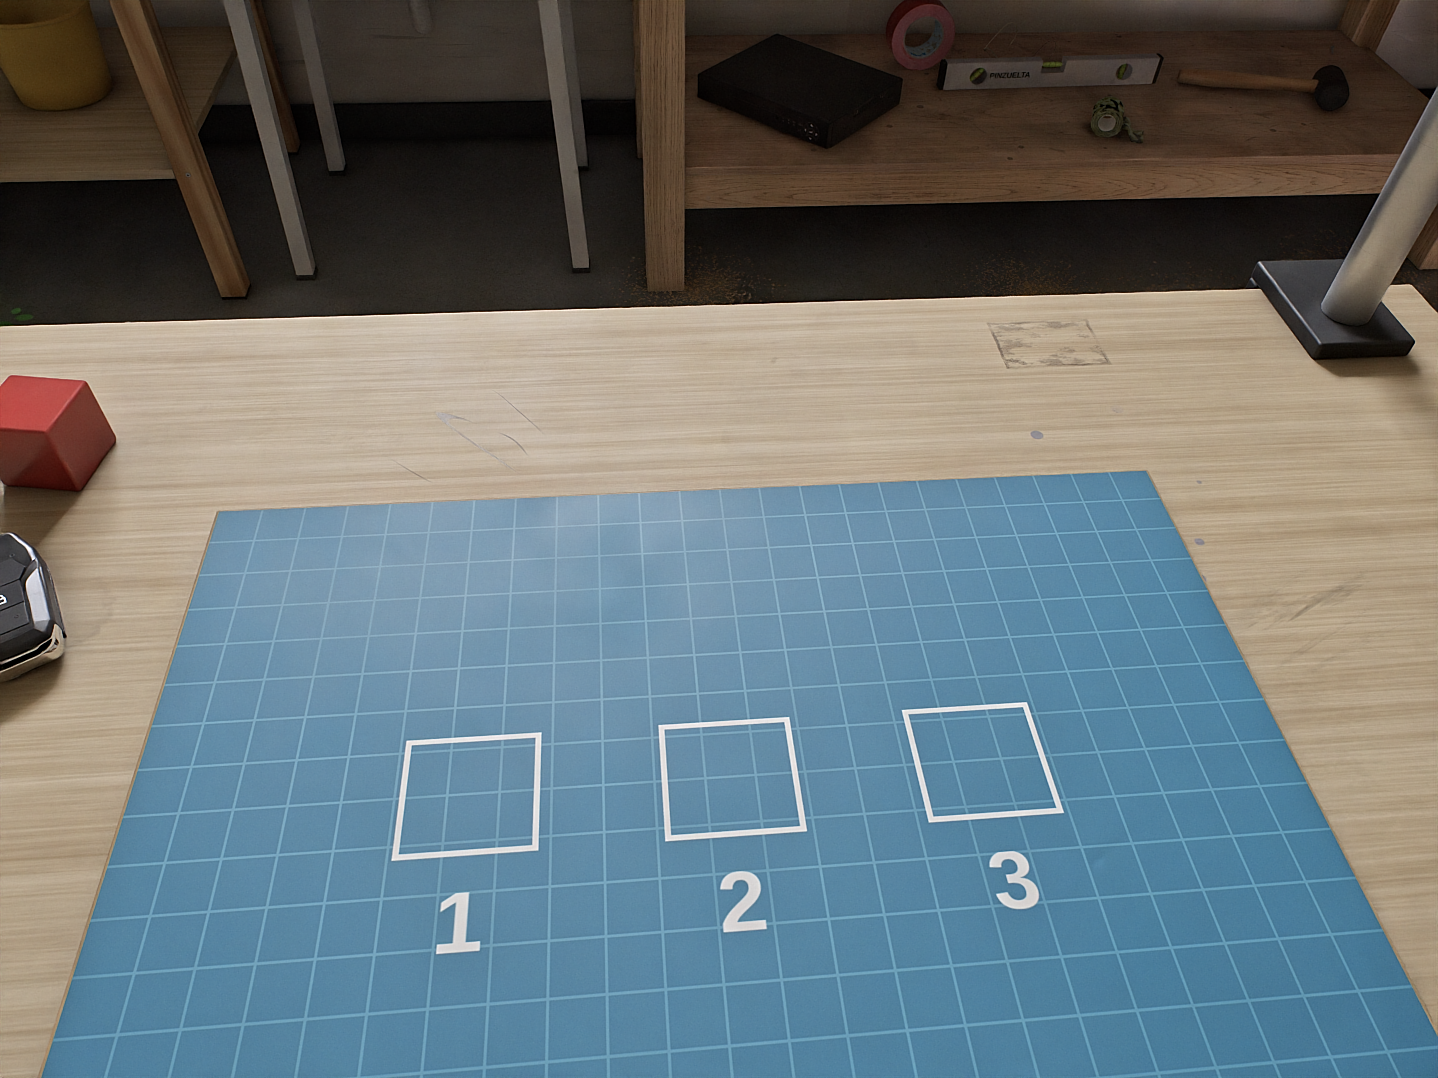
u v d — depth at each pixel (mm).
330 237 2115
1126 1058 349
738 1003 357
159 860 385
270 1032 347
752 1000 358
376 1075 339
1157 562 497
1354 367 622
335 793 405
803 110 1899
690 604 472
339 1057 342
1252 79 2093
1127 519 515
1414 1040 355
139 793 403
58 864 396
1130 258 2147
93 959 361
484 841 393
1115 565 495
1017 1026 355
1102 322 645
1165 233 2214
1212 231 2225
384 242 2108
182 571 492
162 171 1774
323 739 421
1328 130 2018
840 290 2042
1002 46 2232
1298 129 2017
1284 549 522
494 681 441
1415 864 411
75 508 517
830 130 1879
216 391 578
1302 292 651
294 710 429
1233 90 2122
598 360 606
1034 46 2237
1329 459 567
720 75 1984
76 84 1877
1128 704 443
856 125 1943
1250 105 2080
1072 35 2281
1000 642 463
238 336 611
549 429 565
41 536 504
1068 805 410
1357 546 525
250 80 1731
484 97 2349
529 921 374
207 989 355
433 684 440
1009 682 449
